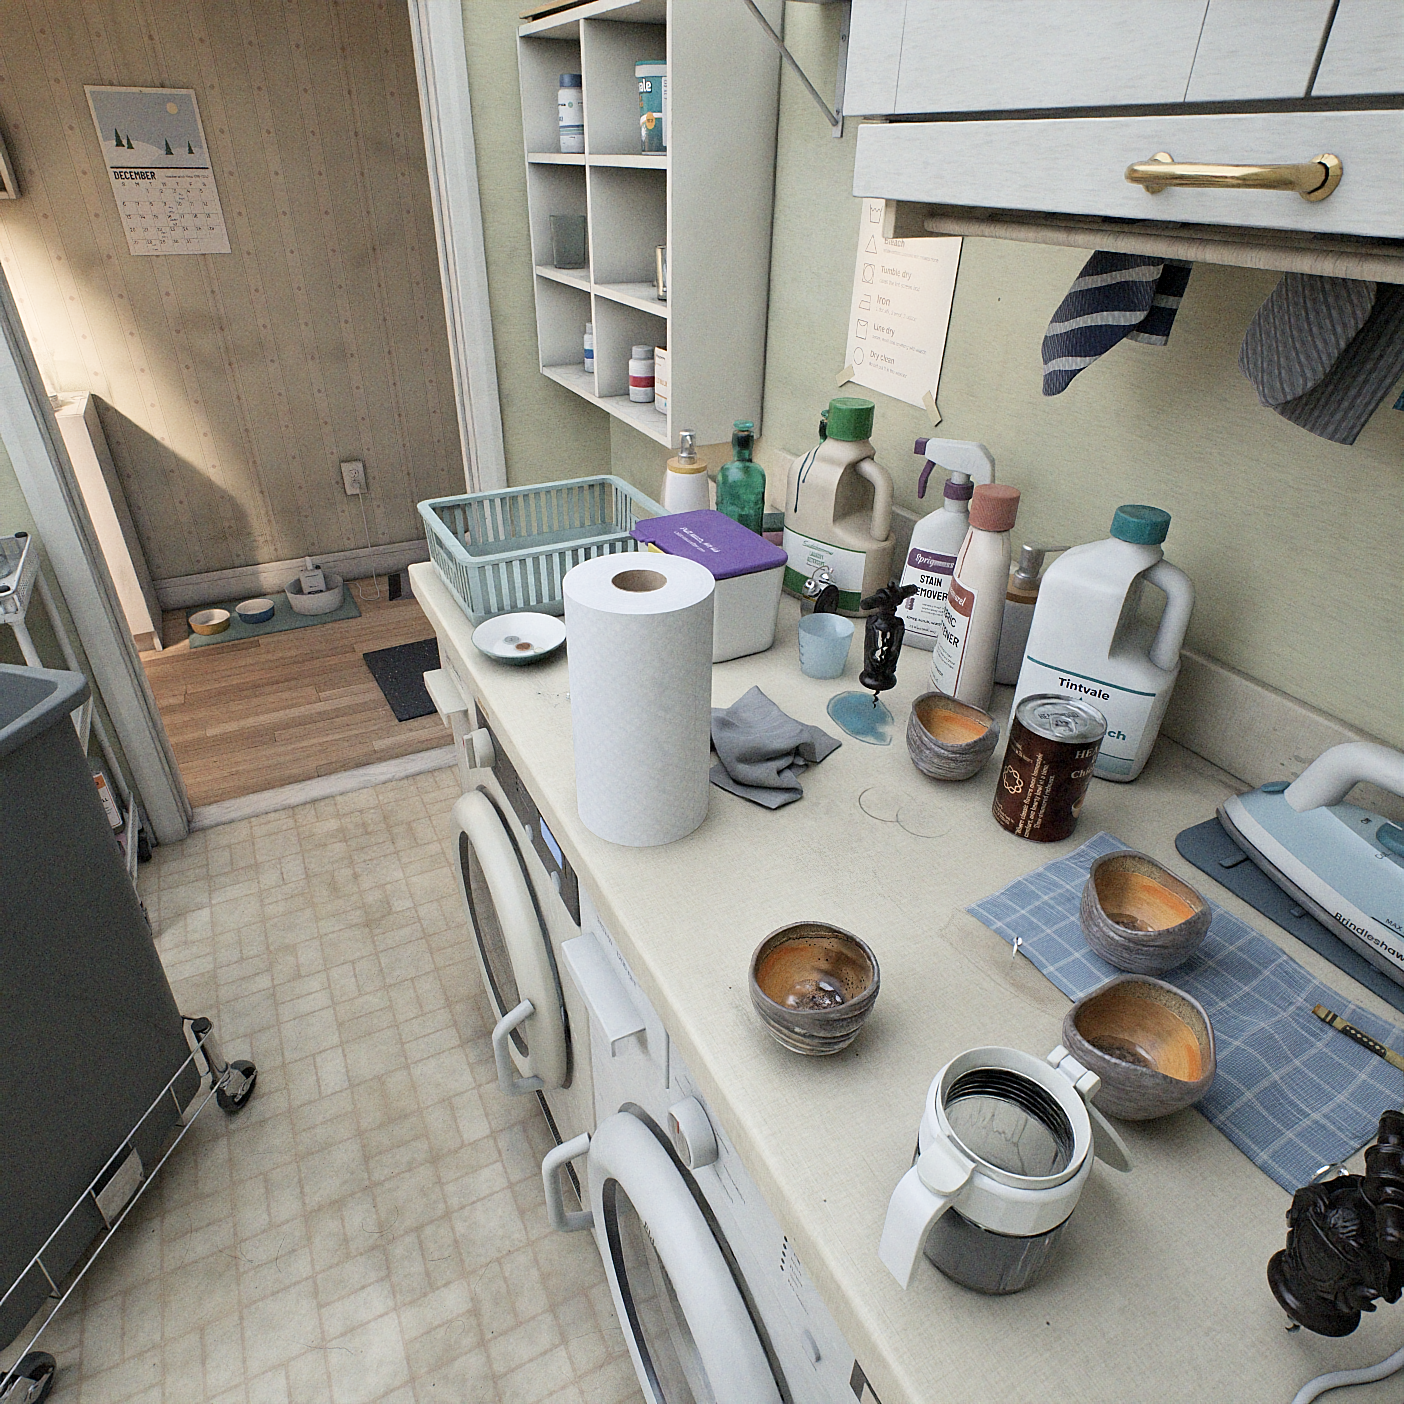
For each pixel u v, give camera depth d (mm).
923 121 743
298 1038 1705
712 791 870
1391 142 421
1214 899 753
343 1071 1646
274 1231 1401
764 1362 704
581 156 1569
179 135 2657
